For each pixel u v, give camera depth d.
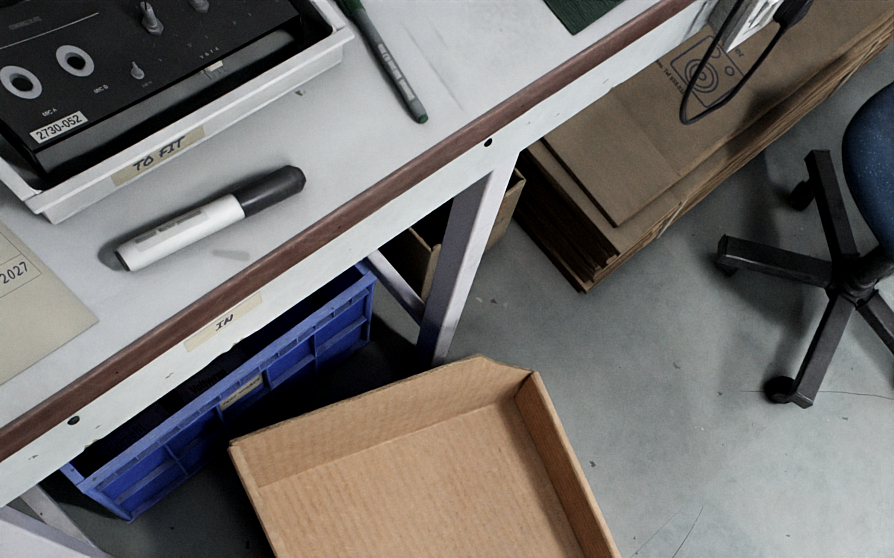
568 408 1.501
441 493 1.402
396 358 1.412
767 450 1.625
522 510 1.444
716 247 1.648
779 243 1.698
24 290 0.502
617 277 1.568
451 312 1.153
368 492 1.363
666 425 1.561
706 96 1.428
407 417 1.273
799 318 1.690
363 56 0.592
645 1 0.676
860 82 1.826
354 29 0.593
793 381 1.609
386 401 1.145
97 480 1.018
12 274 0.501
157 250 0.517
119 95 0.504
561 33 0.647
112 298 0.518
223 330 0.621
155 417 1.199
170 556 1.259
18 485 0.585
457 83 0.613
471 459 1.426
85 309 0.511
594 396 1.521
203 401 1.070
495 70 0.624
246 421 1.292
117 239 0.523
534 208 1.451
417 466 1.395
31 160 0.495
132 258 0.510
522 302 1.500
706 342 1.613
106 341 0.514
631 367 1.553
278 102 0.568
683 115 0.926
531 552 1.439
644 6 0.675
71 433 0.578
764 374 1.646
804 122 1.761
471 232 0.930
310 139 0.572
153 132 0.535
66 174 0.515
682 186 1.403
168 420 1.053
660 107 1.395
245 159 0.556
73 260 0.514
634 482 1.525
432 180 0.673
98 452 1.169
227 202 0.531
